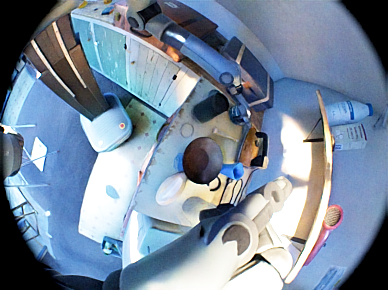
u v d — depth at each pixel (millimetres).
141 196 342
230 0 323
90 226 668
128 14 133
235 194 563
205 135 488
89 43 407
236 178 448
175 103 939
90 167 802
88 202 727
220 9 450
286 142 511
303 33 226
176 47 247
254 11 323
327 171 160
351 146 143
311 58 323
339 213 87
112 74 812
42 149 406
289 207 365
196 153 459
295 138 503
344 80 188
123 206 939
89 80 335
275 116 699
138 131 1097
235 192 564
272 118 717
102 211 800
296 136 501
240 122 460
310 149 399
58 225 367
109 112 750
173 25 199
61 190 542
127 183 998
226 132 550
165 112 1188
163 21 183
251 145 543
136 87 914
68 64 156
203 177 445
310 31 177
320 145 354
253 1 245
